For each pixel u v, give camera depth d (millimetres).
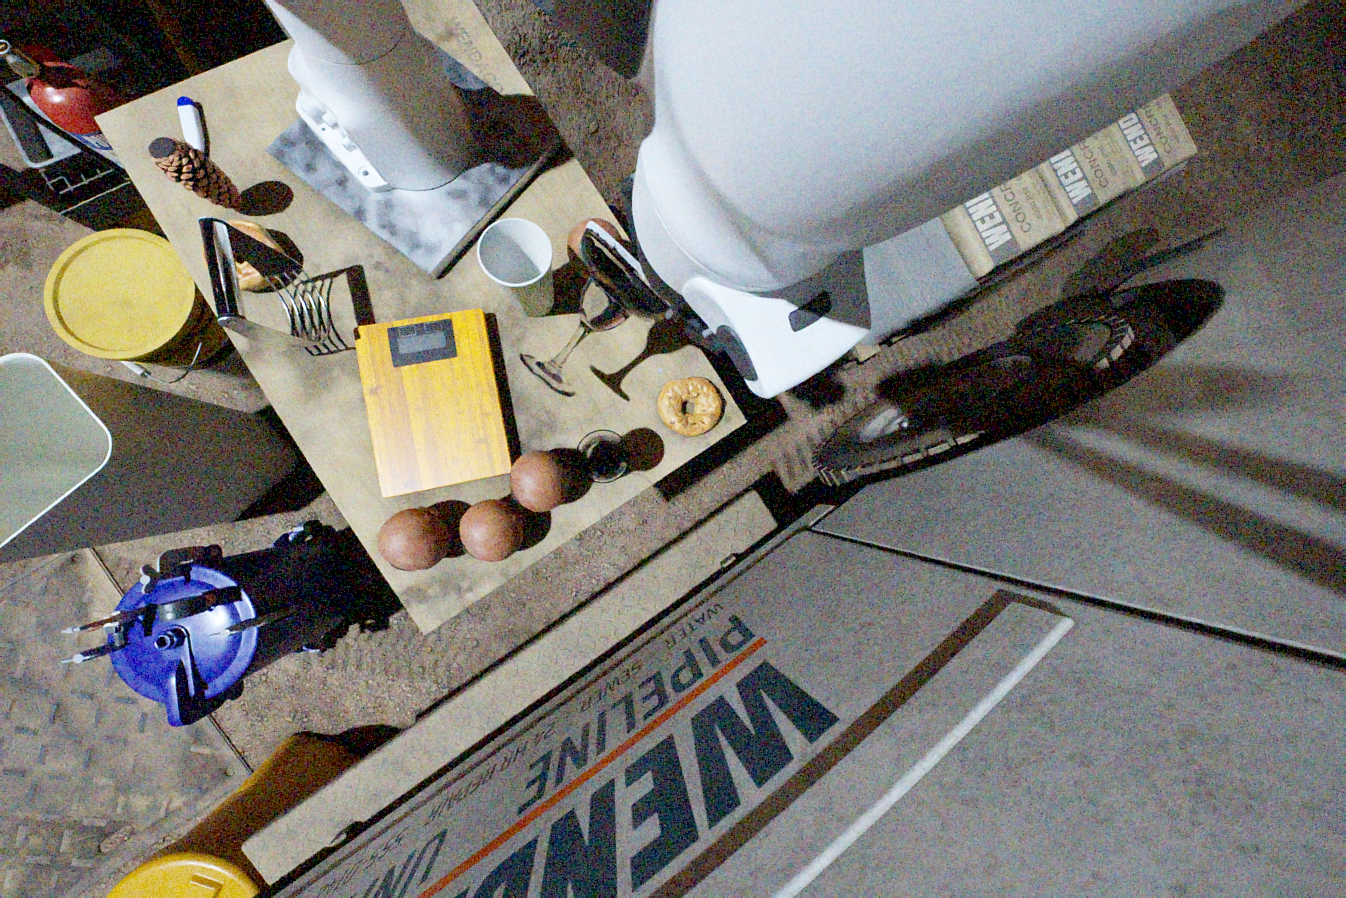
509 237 412
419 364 449
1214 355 473
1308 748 167
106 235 766
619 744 480
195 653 731
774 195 76
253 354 436
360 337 439
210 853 725
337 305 455
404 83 361
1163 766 191
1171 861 164
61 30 585
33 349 1025
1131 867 169
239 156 445
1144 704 218
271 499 1113
